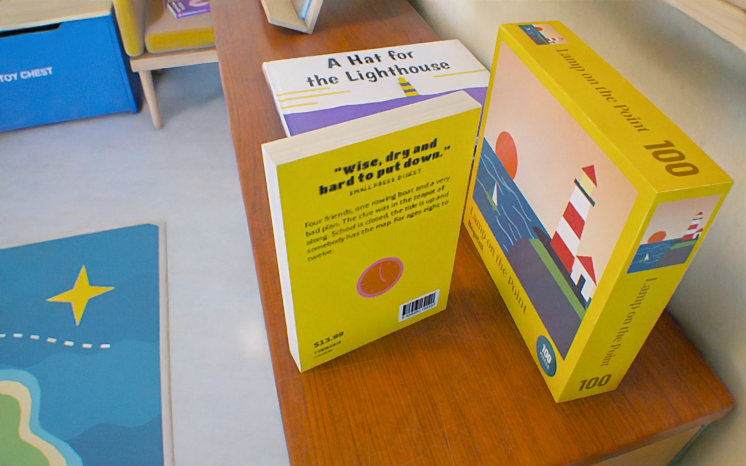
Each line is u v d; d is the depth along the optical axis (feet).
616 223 0.996
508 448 1.244
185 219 6.094
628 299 1.080
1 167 6.715
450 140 1.110
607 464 1.391
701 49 1.330
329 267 1.173
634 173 0.927
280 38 2.744
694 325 1.525
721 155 1.336
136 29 6.401
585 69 1.179
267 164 0.986
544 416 1.303
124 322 5.045
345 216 1.098
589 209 1.075
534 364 1.407
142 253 5.683
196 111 7.709
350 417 1.289
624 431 1.277
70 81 7.046
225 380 4.660
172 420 4.381
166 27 6.660
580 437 1.266
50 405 4.400
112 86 7.270
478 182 1.611
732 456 1.446
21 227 5.936
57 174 6.626
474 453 1.234
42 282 5.357
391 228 1.193
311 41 2.727
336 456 1.221
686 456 1.628
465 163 1.178
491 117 1.461
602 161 1.011
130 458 4.118
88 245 5.746
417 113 1.068
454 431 1.271
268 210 1.808
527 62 1.232
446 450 1.238
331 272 1.186
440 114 1.067
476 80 2.325
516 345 1.448
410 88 2.263
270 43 2.700
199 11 6.945
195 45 6.737
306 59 2.425
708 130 1.361
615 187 0.984
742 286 1.338
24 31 7.579
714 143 1.350
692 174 0.918
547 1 1.936
